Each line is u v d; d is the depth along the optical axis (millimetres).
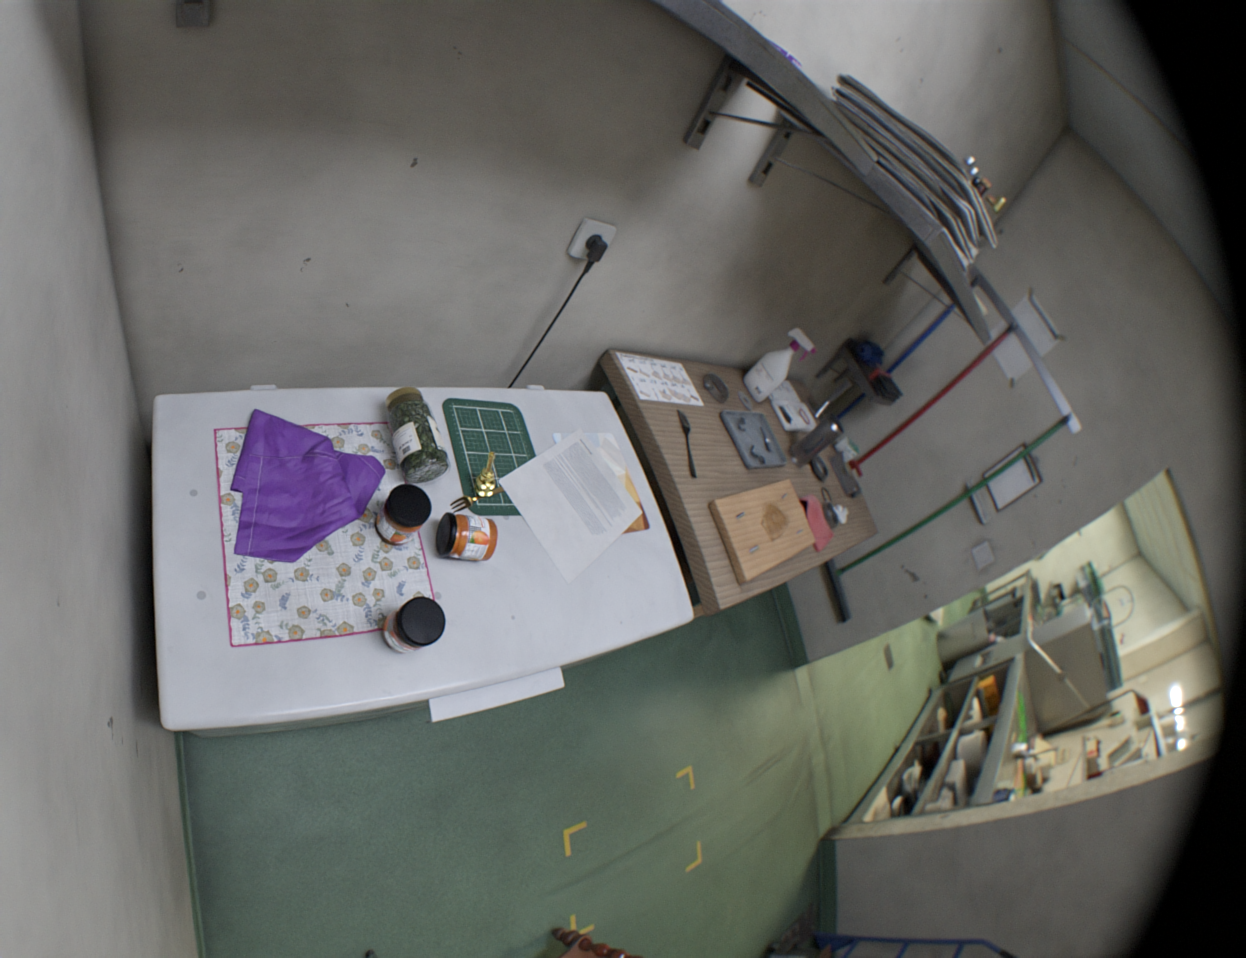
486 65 464
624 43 387
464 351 994
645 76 423
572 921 1015
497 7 385
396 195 665
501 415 882
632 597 716
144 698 823
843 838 820
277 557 721
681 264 746
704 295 816
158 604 683
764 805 1117
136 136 549
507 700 650
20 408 338
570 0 353
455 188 651
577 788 1261
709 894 968
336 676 646
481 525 696
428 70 481
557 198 651
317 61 475
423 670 654
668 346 982
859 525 809
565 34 399
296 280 808
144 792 680
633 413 927
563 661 664
